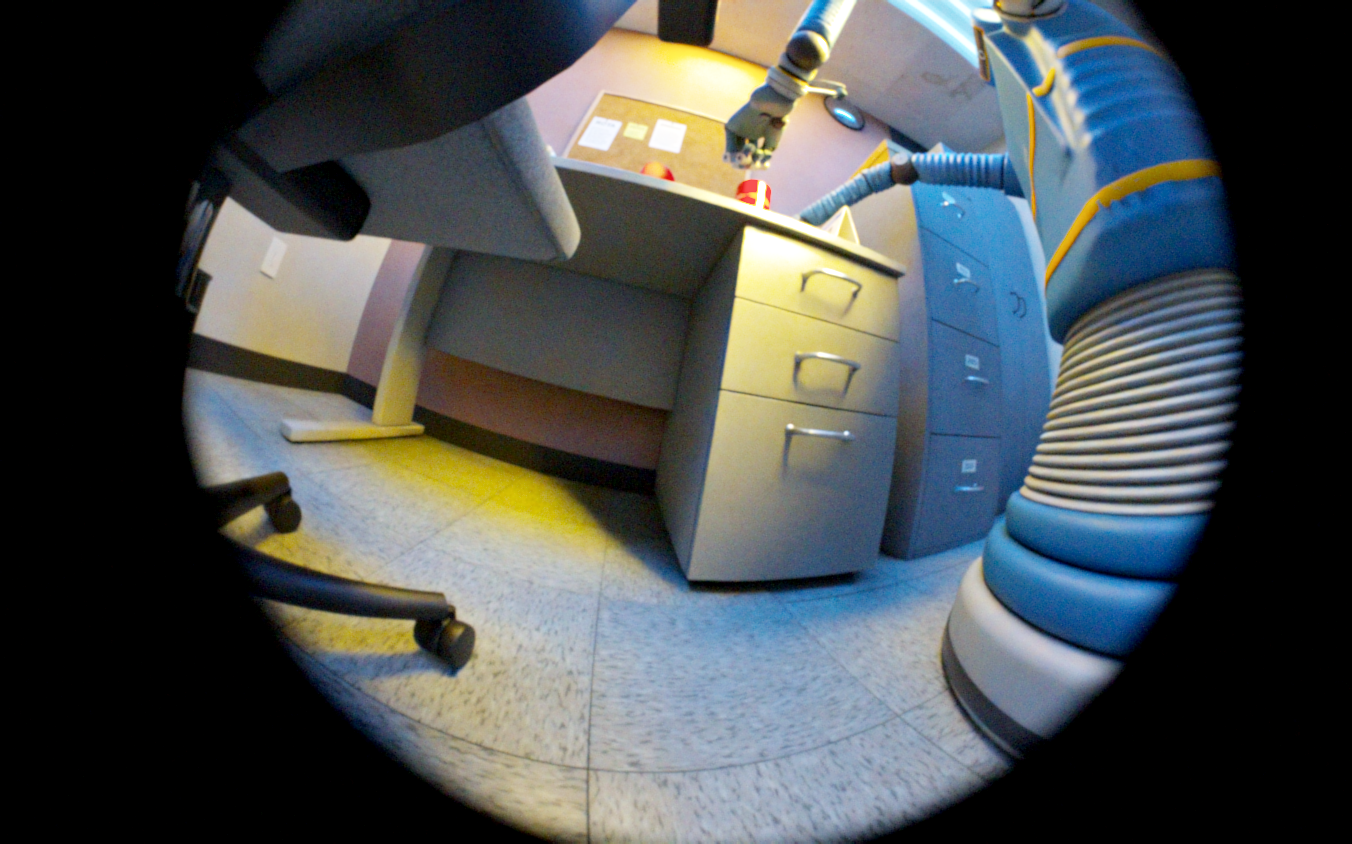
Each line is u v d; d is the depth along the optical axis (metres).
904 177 0.834
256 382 0.364
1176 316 0.103
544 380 0.933
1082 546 0.125
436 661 0.133
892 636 0.302
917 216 0.892
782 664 0.264
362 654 0.083
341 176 0.115
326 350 0.712
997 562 0.222
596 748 0.110
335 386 0.767
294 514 0.150
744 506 0.496
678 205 0.624
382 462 0.505
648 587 0.437
